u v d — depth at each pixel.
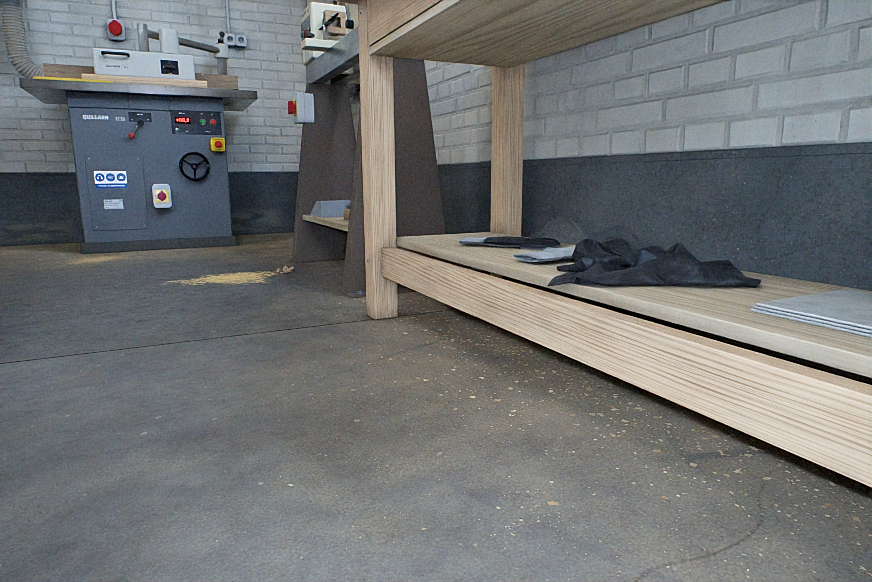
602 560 0.568
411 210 1.929
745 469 0.743
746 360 0.573
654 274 0.867
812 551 0.578
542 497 0.682
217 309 1.685
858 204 0.918
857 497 0.675
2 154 3.313
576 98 1.512
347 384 1.063
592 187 1.485
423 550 0.586
